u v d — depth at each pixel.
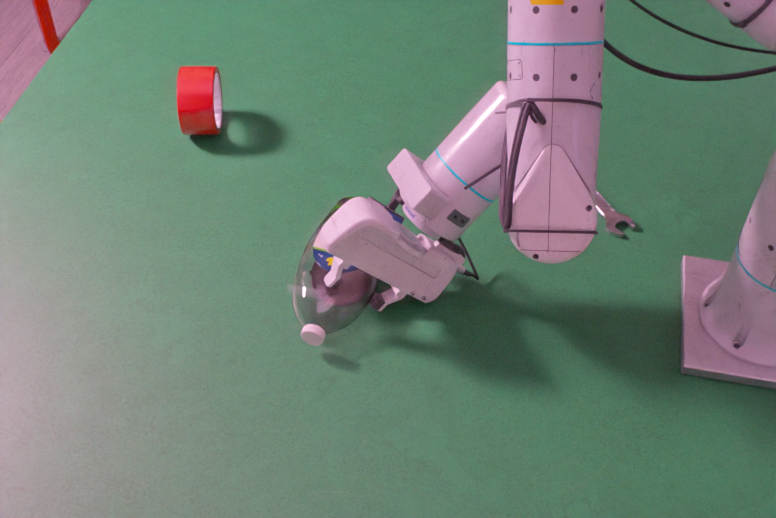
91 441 1.189
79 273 1.376
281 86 1.672
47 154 1.548
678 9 1.839
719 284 1.282
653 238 1.429
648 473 1.163
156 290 1.355
